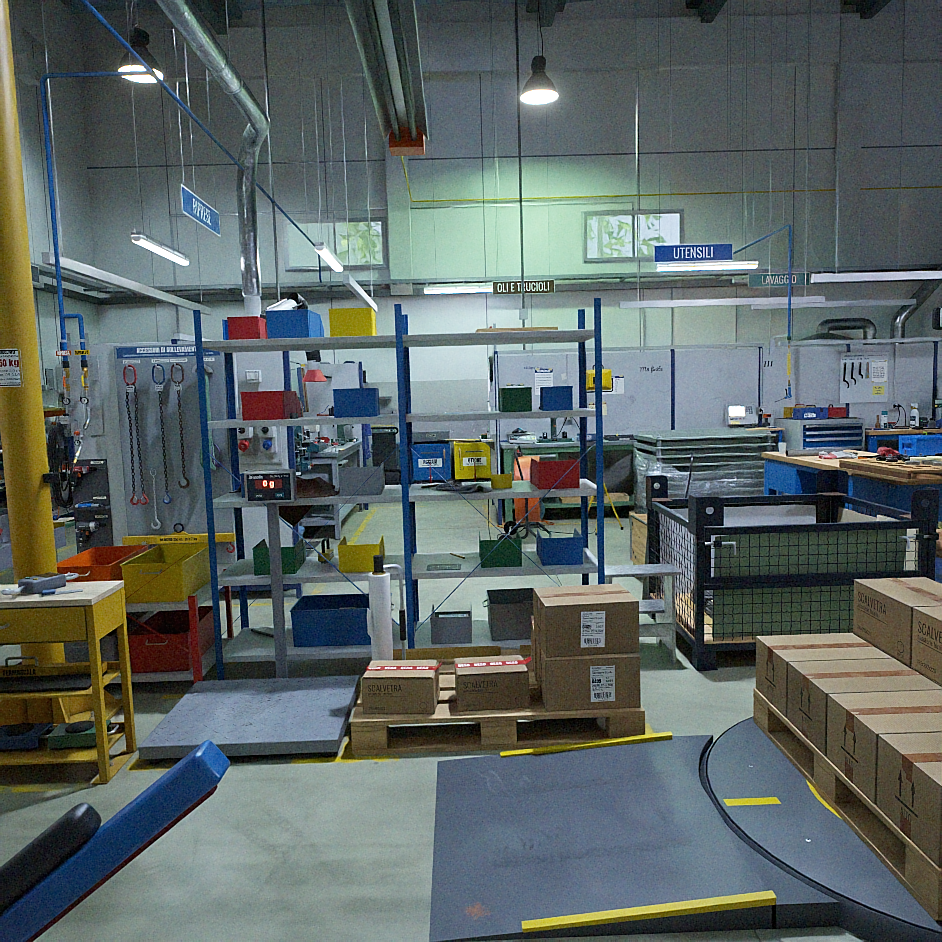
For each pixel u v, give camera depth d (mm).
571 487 3897
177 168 11509
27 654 3334
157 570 3764
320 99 11446
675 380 8977
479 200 11634
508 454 8335
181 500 5430
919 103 11604
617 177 11635
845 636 3040
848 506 4668
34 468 3281
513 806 2625
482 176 11597
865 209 11748
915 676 2605
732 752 2861
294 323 3786
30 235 9623
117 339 11746
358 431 9670
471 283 11755
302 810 2683
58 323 10506
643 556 5549
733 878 2140
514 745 3092
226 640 4298
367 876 2303
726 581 3835
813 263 11816
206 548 4146
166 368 5336
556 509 9324
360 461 9609
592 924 2017
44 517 3324
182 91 11400
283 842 2493
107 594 2967
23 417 3242
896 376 9018
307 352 8415
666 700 3530
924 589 2888
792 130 11611
